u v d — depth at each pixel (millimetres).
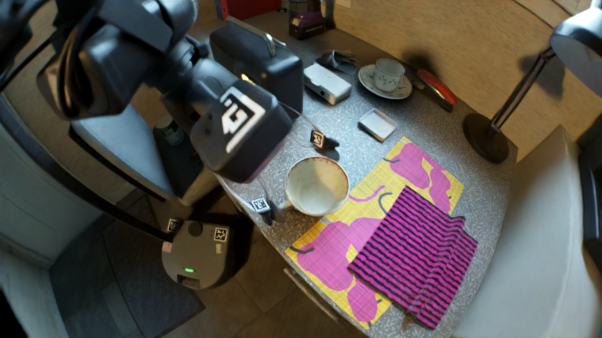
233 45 331
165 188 509
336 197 321
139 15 53
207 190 622
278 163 371
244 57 310
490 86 453
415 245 291
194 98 120
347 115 457
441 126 466
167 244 714
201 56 127
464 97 539
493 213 331
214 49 378
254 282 811
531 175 359
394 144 419
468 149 430
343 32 732
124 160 349
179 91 118
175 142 667
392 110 481
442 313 221
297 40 660
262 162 115
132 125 492
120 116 425
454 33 454
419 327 213
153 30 66
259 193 333
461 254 280
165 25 73
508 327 135
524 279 182
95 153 278
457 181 372
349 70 565
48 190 421
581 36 72
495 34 365
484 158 416
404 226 310
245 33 359
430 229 308
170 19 80
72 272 501
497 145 422
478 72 462
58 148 447
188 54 119
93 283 543
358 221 316
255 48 322
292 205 284
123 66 56
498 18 334
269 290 797
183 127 142
